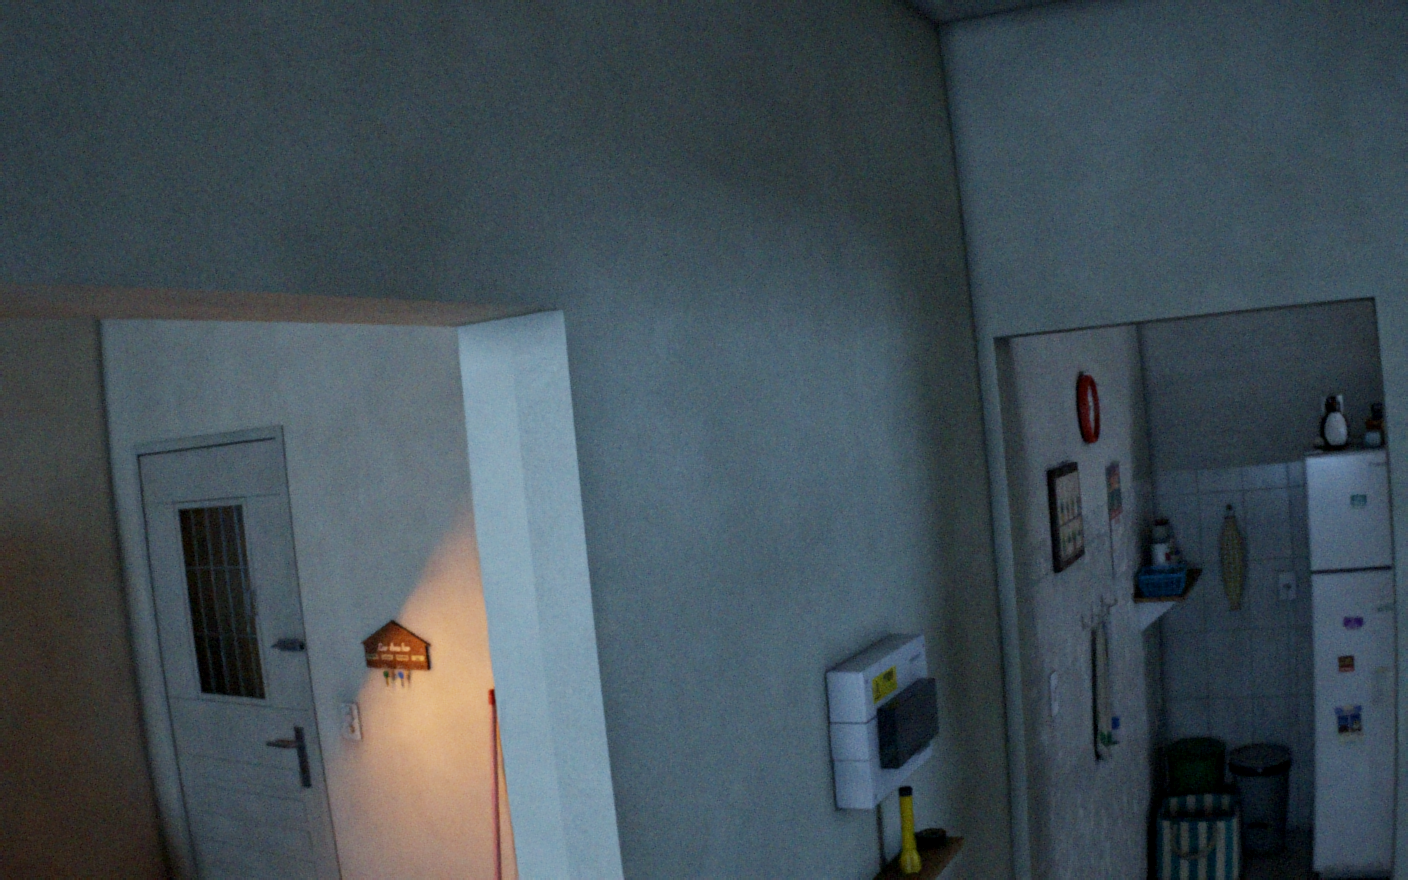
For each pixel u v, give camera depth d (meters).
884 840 2.023
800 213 1.905
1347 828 4.128
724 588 1.586
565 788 1.351
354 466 3.671
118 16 0.816
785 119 1.887
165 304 0.931
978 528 2.634
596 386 1.360
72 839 3.965
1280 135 2.381
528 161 1.276
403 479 3.575
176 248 0.863
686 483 1.520
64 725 4.007
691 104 1.612
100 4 0.801
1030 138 2.646
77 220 0.783
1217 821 4.380
